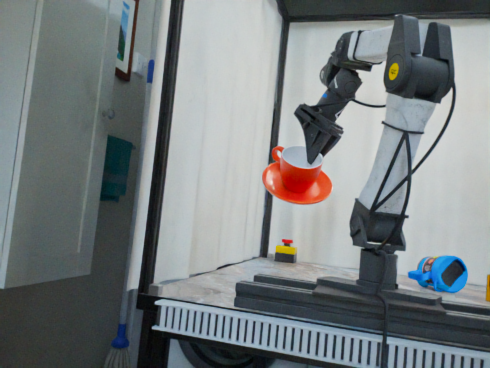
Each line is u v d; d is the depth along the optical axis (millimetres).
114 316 1906
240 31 1353
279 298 775
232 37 1273
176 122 985
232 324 750
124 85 1848
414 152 780
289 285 896
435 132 1668
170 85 859
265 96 1675
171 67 862
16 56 1183
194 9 1046
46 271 1267
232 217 1433
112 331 1900
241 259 1522
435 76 739
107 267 1826
